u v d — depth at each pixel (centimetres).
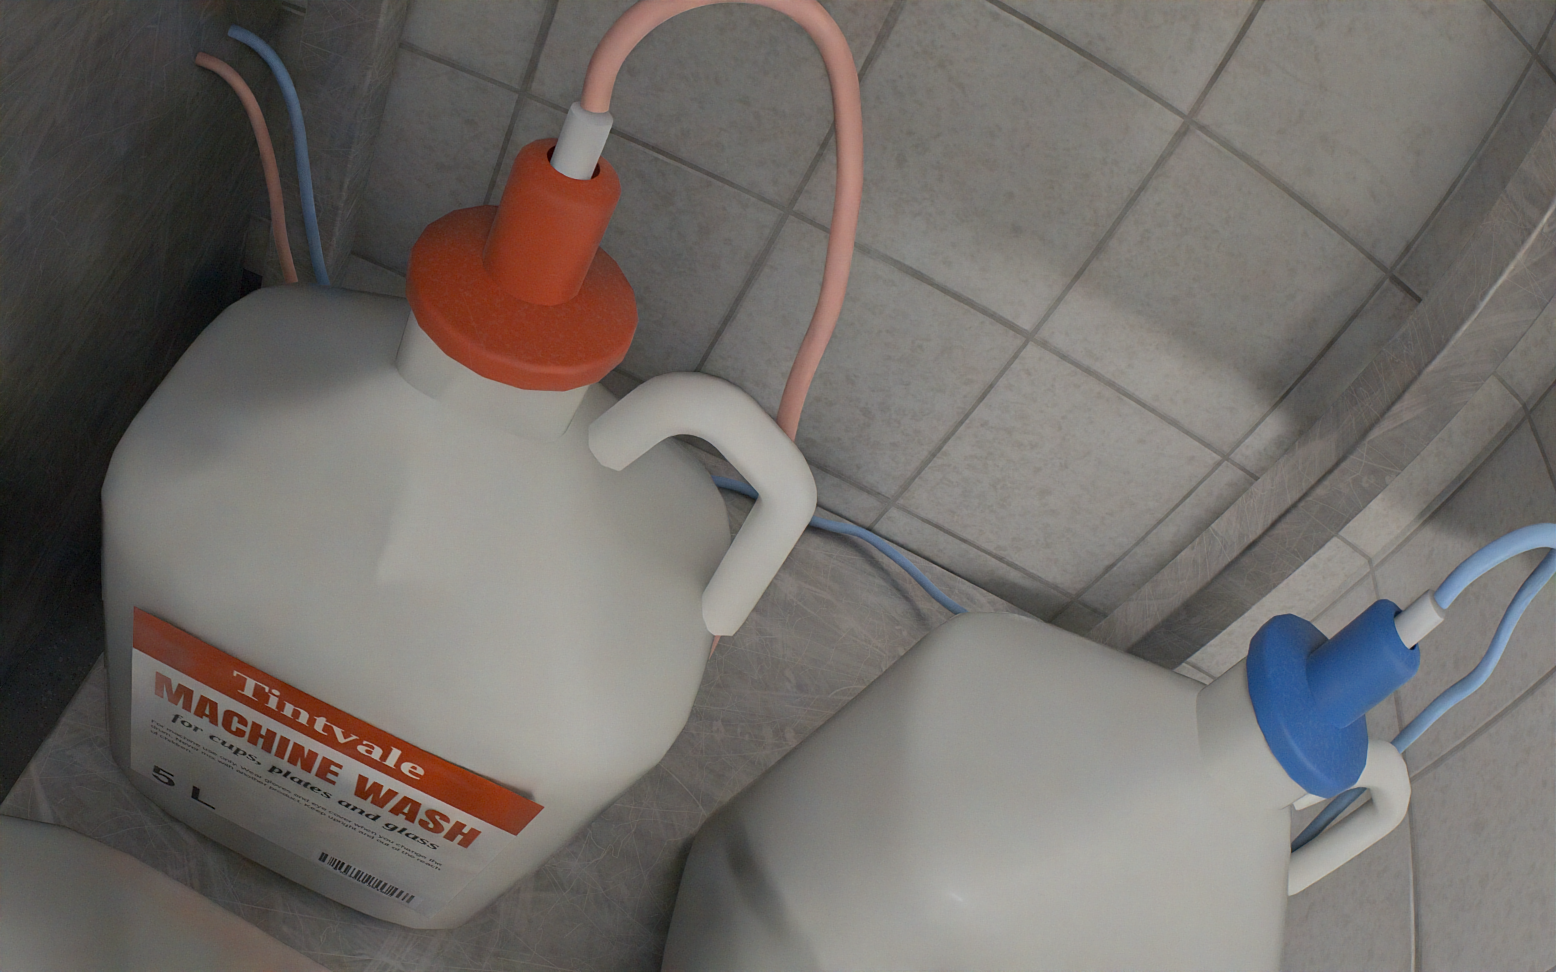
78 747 44.3
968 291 48.9
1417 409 31.1
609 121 20.9
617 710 26.7
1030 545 57.1
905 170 46.5
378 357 27.3
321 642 27.6
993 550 58.8
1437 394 30.0
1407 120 29.6
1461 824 28.7
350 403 27.1
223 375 30.6
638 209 55.4
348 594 27.3
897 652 52.6
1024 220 44.8
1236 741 21.4
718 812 43.2
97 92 39.0
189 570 28.4
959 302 49.6
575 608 26.4
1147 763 23.5
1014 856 24.5
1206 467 47.2
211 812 39.5
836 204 21.5
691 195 53.3
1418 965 27.6
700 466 32.3
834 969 29.3
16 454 46.9
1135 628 48.9
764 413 24.4
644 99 50.8
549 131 54.7
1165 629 46.6
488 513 26.3
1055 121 40.8
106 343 51.1
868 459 59.2
